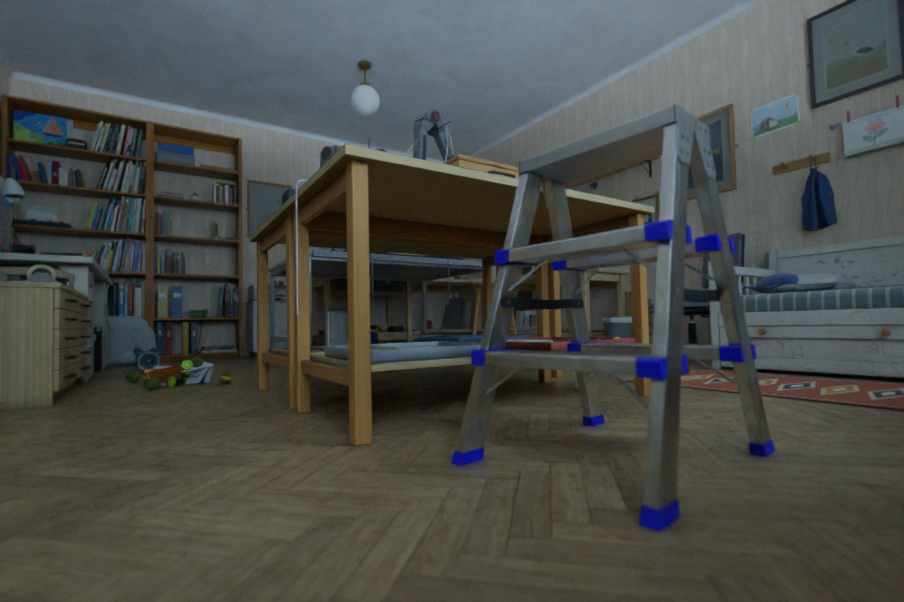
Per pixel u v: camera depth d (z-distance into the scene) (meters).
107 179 4.131
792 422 1.303
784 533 0.638
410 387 2.201
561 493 0.803
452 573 0.553
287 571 0.566
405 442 1.174
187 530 0.688
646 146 0.965
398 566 0.572
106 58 3.847
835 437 1.134
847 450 1.022
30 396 1.841
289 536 0.661
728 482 0.839
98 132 4.114
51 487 0.891
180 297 4.403
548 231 2.179
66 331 2.057
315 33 3.578
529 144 5.266
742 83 3.360
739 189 3.375
